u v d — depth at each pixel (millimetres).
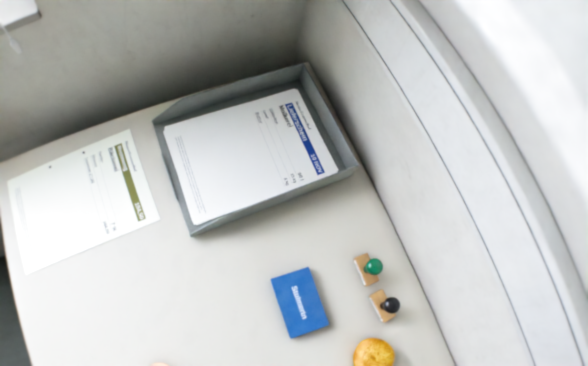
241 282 622
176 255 624
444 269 569
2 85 545
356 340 607
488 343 496
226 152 698
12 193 616
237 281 622
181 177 669
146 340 564
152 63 701
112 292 585
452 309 577
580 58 110
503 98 350
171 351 563
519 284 364
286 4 699
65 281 577
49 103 656
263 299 616
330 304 626
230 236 649
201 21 652
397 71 468
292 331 586
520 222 342
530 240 333
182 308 593
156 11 580
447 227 529
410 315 634
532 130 326
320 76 788
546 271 319
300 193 672
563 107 109
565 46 111
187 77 794
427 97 429
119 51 627
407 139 559
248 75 887
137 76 716
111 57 631
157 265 613
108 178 656
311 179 699
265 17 713
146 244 624
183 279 611
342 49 652
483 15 130
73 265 590
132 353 552
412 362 602
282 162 704
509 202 350
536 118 316
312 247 660
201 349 572
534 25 111
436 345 617
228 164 689
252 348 583
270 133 724
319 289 634
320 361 587
